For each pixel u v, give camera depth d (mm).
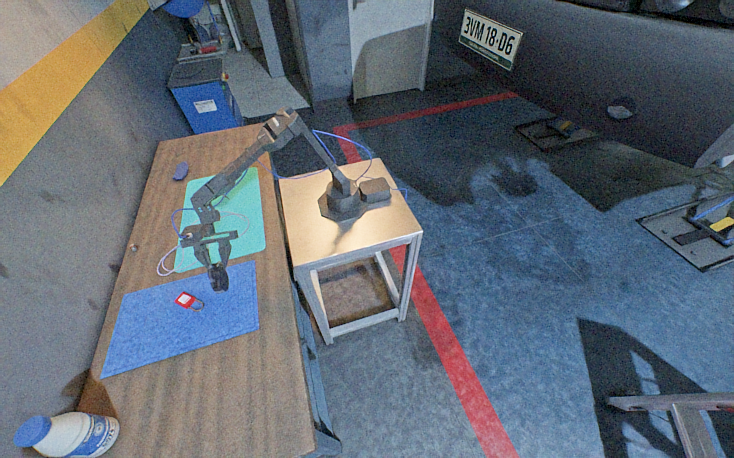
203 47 2146
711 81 701
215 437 617
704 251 1881
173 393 676
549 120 3028
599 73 867
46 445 506
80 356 718
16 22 791
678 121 780
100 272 853
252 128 1480
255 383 684
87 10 1138
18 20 799
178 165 1259
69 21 1012
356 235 1009
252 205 1091
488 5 1165
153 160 1347
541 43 985
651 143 856
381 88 3554
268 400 659
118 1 1417
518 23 1046
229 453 597
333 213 1072
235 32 4770
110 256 910
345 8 2738
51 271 701
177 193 1159
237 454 596
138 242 994
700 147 782
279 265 906
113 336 770
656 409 1197
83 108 966
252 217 1048
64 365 672
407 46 3278
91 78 1051
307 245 987
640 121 844
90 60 1073
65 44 961
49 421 509
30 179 710
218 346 745
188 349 739
